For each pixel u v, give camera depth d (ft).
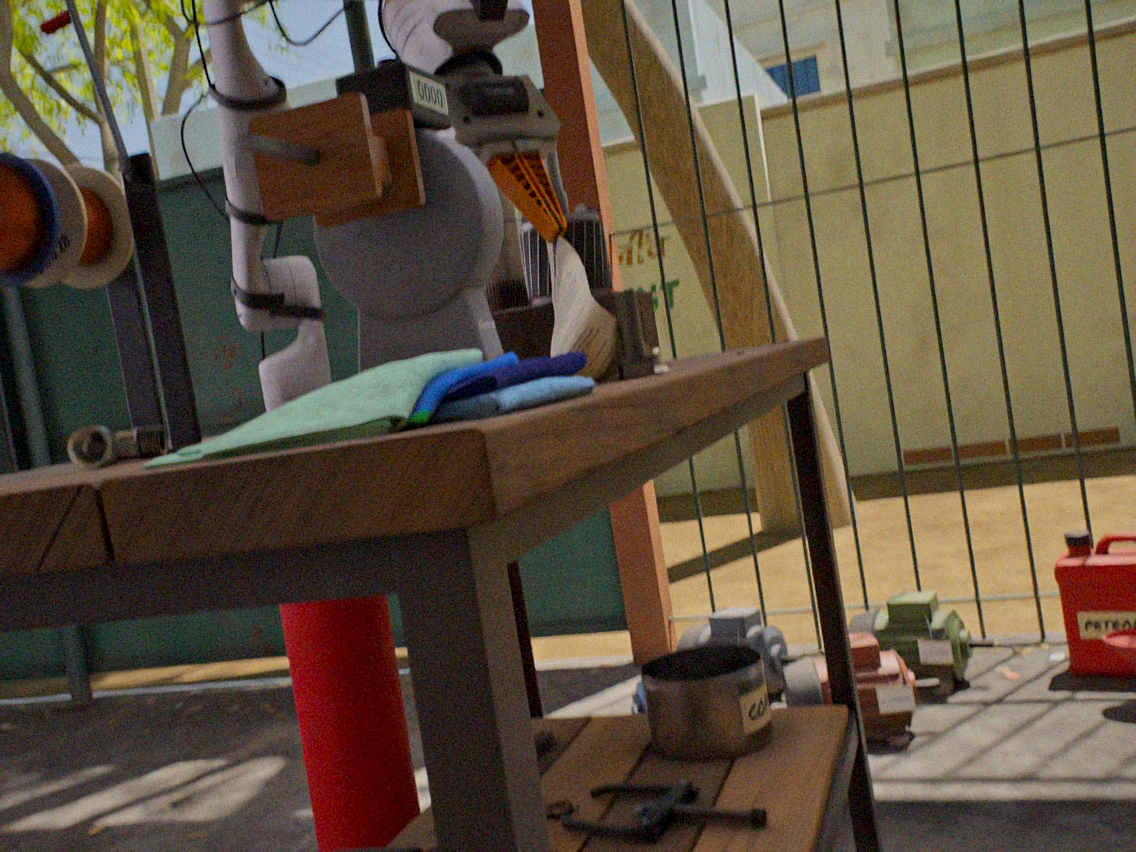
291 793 8.063
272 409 5.022
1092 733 6.958
